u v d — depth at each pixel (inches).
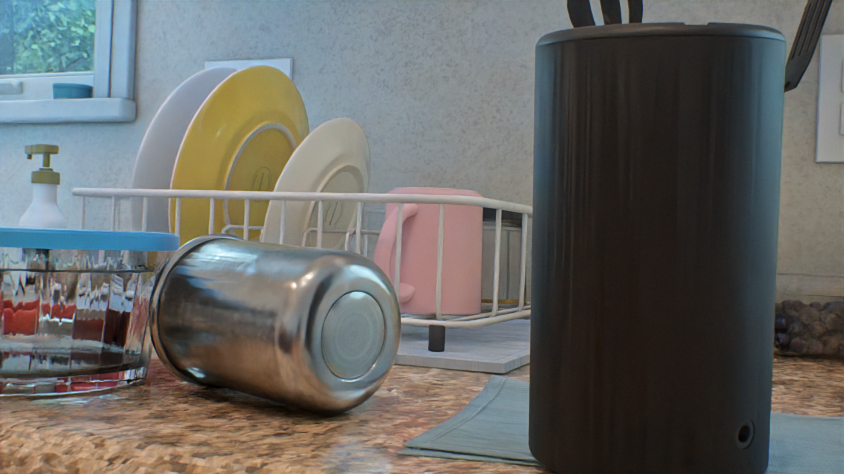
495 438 14.87
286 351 15.72
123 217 45.26
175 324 17.77
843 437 16.10
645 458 12.04
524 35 37.71
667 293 11.74
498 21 38.14
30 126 47.61
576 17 31.43
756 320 12.16
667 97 11.45
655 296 11.77
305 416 16.54
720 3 34.84
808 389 22.39
